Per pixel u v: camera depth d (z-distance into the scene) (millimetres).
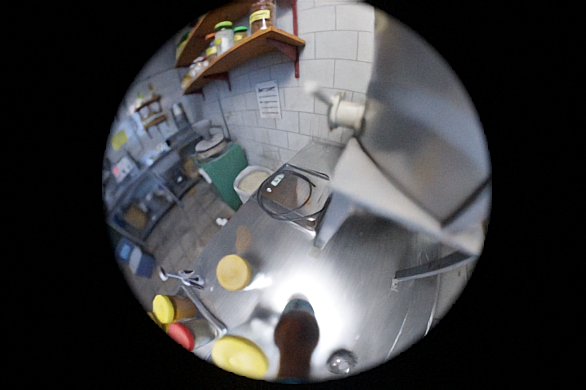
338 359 71
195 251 972
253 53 362
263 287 221
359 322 143
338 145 646
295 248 292
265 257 274
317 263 262
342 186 104
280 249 290
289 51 328
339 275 236
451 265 63
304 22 220
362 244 284
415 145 67
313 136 695
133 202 799
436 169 55
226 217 1309
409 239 266
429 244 193
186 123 1371
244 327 142
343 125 176
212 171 857
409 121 64
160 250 860
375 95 92
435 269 94
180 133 1288
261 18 146
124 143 482
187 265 838
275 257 275
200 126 695
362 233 307
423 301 100
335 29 212
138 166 748
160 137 1044
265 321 161
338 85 416
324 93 109
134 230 913
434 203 64
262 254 280
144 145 825
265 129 858
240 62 463
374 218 336
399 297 159
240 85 650
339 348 102
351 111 150
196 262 241
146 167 747
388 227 308
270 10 123
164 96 793
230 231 322
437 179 56
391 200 90
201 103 1045
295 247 293
